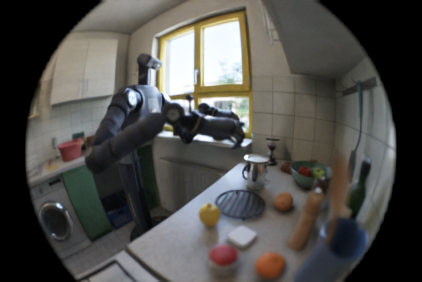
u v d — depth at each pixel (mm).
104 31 1177
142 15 1145
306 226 283
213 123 451
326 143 813
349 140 474
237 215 487
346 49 227
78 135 1247
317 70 550
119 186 1945
